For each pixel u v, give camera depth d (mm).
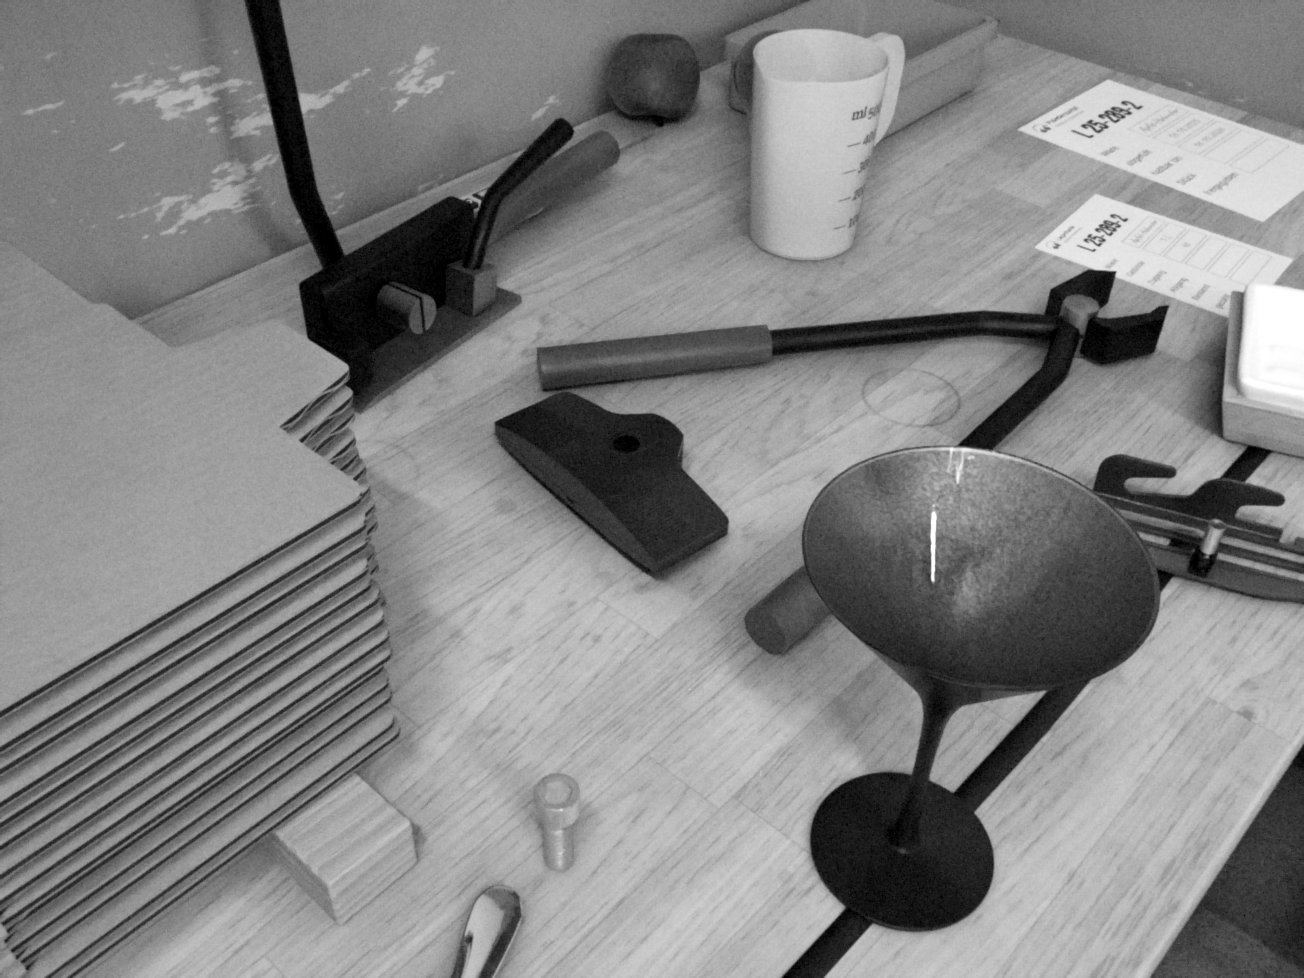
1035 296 866
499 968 484
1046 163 1017
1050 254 909
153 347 513
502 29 974
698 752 570
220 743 448
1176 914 515
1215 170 1013
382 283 773
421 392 767
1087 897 520
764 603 608
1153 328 794
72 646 392
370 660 491
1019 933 507
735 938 502
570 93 1062
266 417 481
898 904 510
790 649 618
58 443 466
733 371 792
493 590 643
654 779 559
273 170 878
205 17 789
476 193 912
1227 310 857
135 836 435
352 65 887
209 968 488
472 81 976
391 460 719
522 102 1025
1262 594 645
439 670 603
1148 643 627
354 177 933
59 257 790
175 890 468
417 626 624
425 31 921
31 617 401
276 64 680
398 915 506
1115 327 784
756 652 616
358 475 532
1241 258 910
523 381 778
